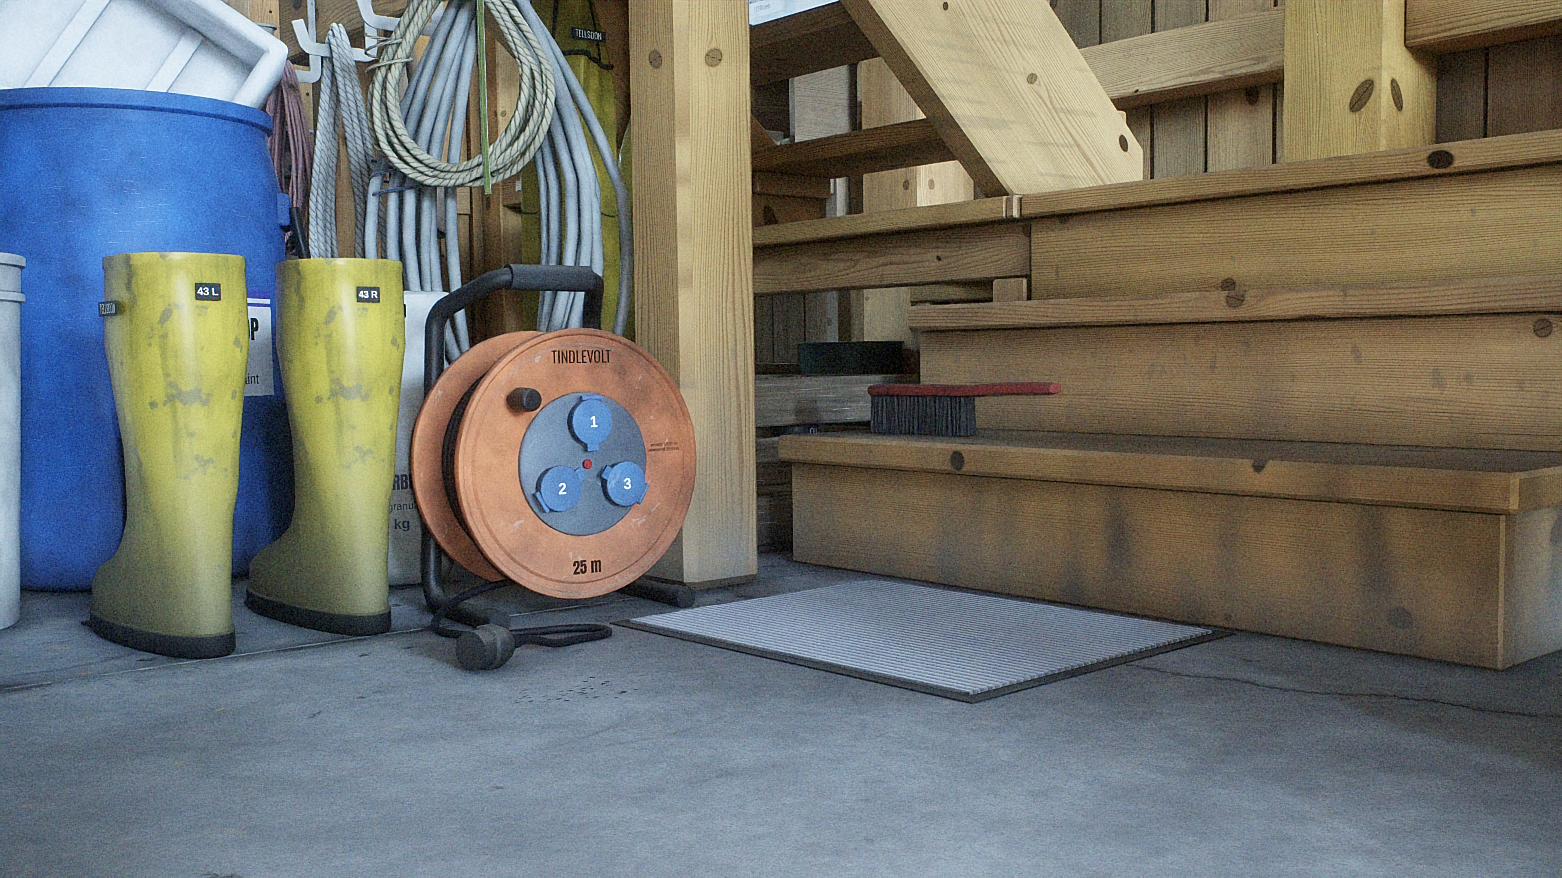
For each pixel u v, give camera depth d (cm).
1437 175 176.6
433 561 160.8
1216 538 145.5
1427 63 266.0
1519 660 127.3
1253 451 150.4
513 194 502.4
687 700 118.4
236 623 156.4
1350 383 160.0
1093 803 90.1
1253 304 165.8
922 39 211.1
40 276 174.1
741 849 82.6
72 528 176.6
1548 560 130.3
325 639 146.7
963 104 217.3
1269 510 140.8
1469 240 173.9
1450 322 151.2
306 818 89.4
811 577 182.7
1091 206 213.0
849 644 137.7
